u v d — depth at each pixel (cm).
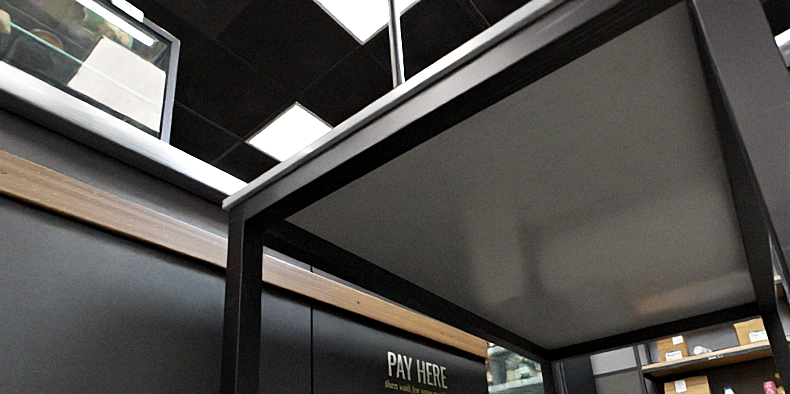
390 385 148.2
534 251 127.9
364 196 100.4
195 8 273.4
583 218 113.8
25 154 85.9
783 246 42.9
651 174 99.3
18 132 86.0
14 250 81.0
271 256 124.5
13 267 80.3
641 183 102.0
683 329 187.2
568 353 212.1
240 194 98.0
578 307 169.0
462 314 160.8
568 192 103.5
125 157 98.2
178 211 106.9
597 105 80.4
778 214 43.6
